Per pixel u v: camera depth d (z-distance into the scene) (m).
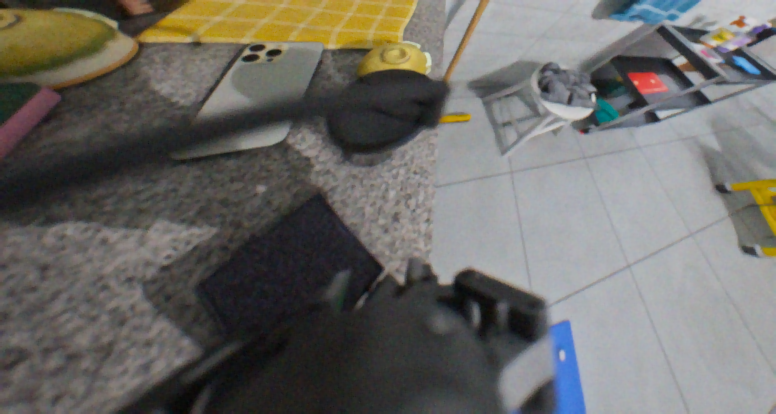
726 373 0.713
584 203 0.967
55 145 0.174
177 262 0.153
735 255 1.008
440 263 0.694
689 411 0.632
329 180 0.211
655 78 1.206
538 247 0.802
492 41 0.920
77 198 0.160
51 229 0.148
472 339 0.060
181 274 0.150
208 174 0.189
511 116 1.028
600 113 1.216
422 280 0.114
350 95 0.050
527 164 1.016
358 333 0.052
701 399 0.656
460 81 1.164
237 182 0.191
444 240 0.736
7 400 0.110
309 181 0.206
